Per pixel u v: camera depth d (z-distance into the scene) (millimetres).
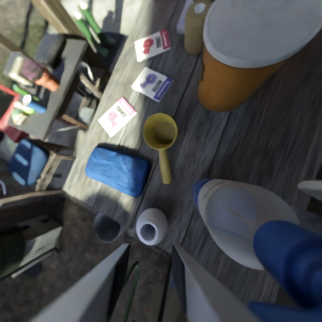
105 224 982
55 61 821
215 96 219
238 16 149
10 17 2223
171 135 268
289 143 199
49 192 1013
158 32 325
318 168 156
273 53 133
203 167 255
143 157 290
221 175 244
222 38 150
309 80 208
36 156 883
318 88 184
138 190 267
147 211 228
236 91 191
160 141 279
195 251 236
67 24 861
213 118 264
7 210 973
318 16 128
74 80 854
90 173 303
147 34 340
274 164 215
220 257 225
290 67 243
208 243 233
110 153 294
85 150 333
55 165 965
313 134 165
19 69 766
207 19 156
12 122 864
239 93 195
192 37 254
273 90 244
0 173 936
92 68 1152
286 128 219
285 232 52
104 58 1513
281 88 241
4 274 904
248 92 196
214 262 226
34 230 1147
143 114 306
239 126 250
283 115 234
